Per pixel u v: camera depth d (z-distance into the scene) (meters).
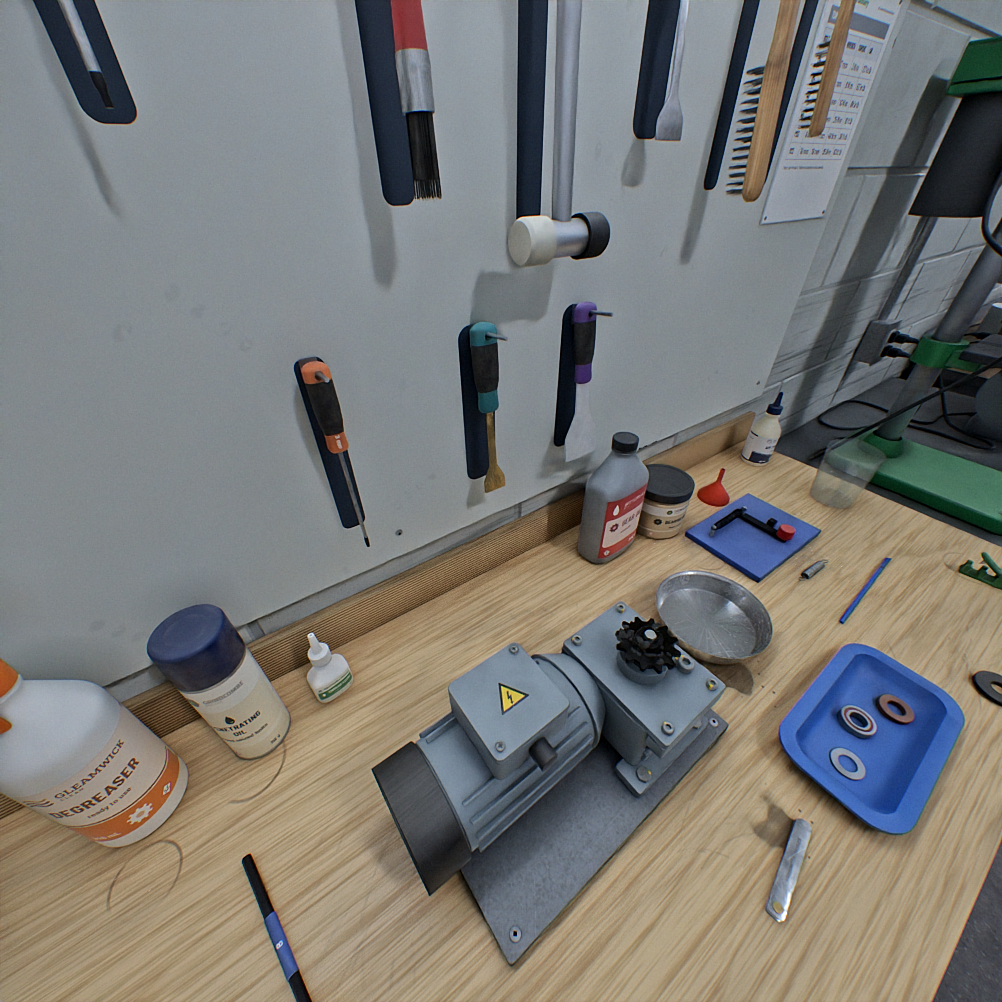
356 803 0.451
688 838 0.423
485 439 0.557
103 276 0.288
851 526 0.787
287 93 0.294
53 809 0.355
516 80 0.370
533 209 0.437
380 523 0.528
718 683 0.431
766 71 0.459
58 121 0.246
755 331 0.809
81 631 0.393
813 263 0.851
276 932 0.367
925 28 0.685
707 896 0.389
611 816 0.429
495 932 0.364
